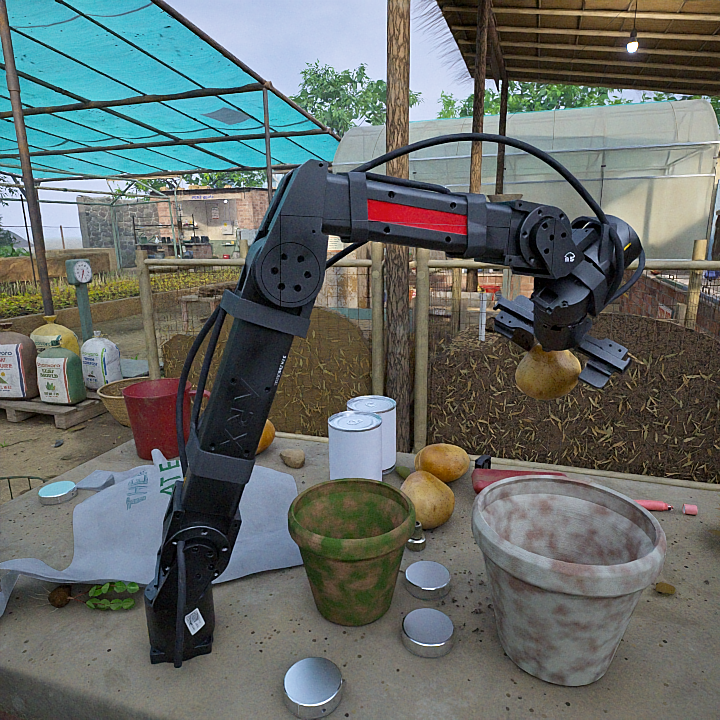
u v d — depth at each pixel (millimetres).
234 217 19585
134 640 506
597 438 1974
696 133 6622
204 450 448
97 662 480
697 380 1820
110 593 572
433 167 7629
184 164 10774
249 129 8161
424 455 786
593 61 5067
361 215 440
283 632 513
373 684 453
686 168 6651
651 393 1877
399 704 434
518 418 2052
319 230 419
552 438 2028
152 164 10827
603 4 3873
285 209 407
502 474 741
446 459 780
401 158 1892
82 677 464
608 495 503
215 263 2273
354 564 480
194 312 7024
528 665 454
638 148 6767
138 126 8209
